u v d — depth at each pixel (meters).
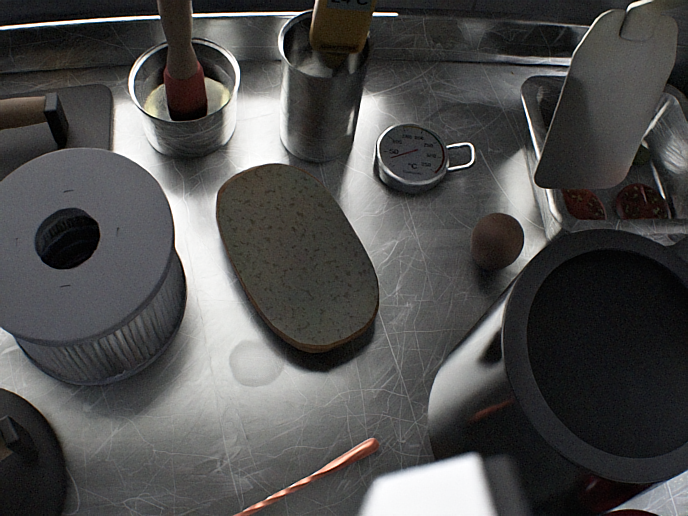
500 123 0.669
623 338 0.406
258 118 0.644
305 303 0.535
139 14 0.613
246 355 0.543
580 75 0.431
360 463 0.513
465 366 0.455
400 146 0.623
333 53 0.548
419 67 0.691
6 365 0.518
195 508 0.487
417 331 0.565
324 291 0.541
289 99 0.568
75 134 0.606
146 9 0.631
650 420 0.384
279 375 0.538
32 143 0.598
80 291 0.452
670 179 0.638
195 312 0.554
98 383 0.516
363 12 0.511
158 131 0.584
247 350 0.545
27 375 0.517
